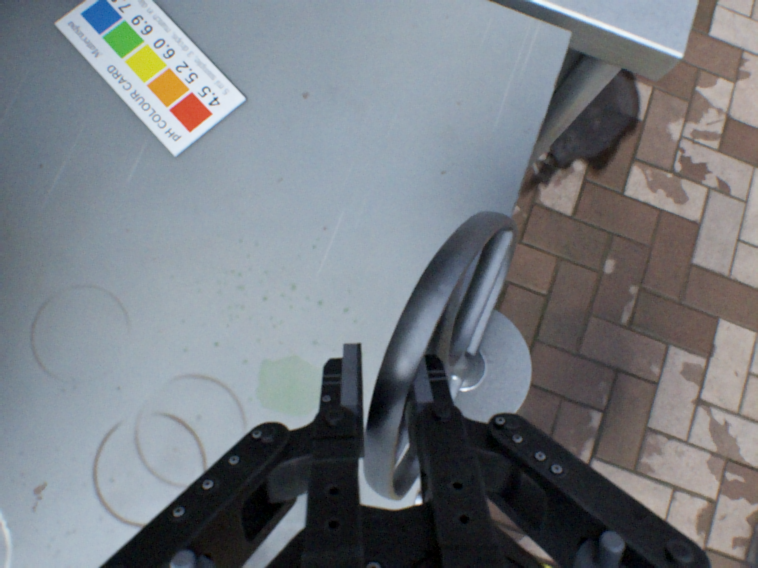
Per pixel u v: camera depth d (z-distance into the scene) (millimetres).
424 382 159
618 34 415
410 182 383
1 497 334
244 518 136
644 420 1214
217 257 367
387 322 366
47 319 354
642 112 1340
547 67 404
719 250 1292
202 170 376
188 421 348
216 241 368
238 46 393
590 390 1218
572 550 120
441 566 96
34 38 386
